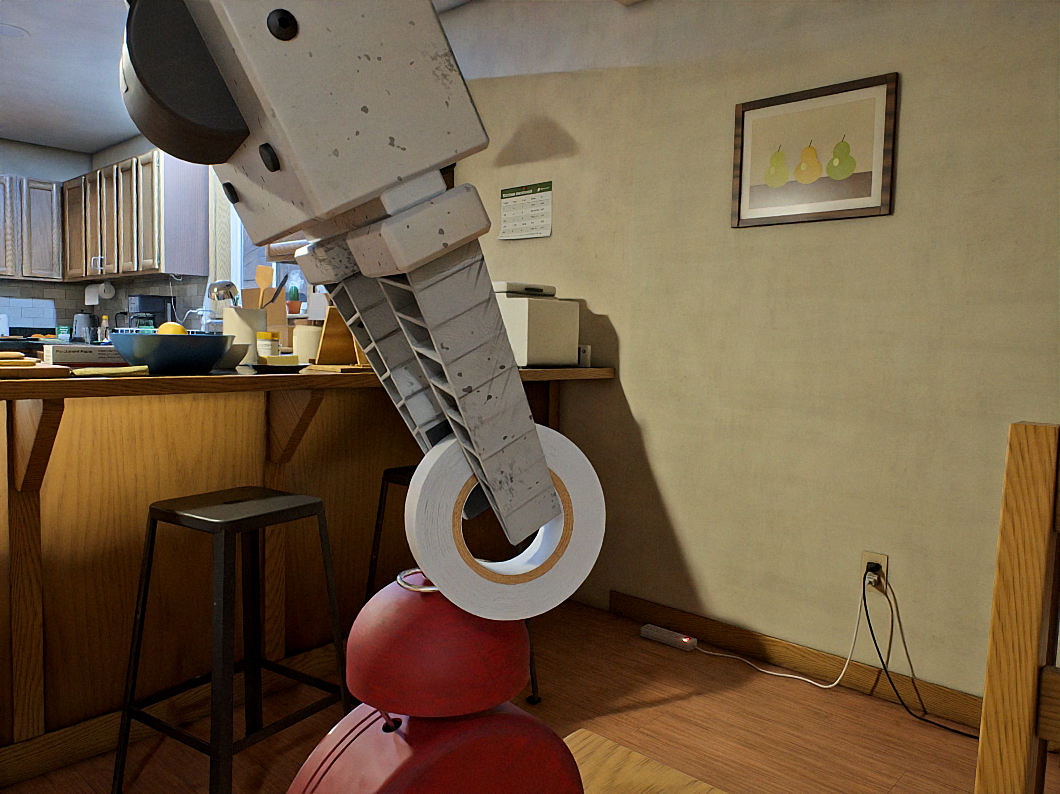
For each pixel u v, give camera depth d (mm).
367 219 183
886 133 2173
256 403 2107
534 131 3082
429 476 214
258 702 1945
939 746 1979
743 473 2522
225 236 4963
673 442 2697
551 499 219
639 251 2765
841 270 2287
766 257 2444
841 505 2311
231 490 1785
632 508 2823
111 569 1859
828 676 2342
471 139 177
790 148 2372
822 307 2329
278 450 2099
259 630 1906
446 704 237
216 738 1479
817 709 2166
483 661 241
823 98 2299
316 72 159
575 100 2937
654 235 2720
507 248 3204
